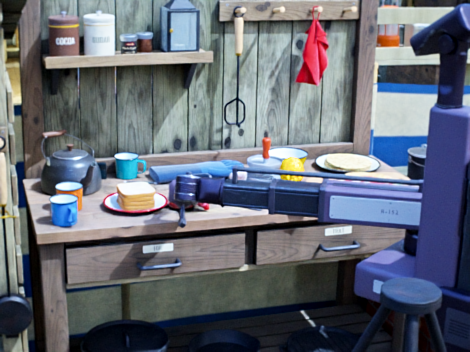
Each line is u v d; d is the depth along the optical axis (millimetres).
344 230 2768
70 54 2750
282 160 2966
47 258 2508
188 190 2329
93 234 2503
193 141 3099
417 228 2225
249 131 3154
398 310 1068
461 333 2002
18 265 2484
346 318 3352
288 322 3327
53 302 2555
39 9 2770
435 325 1126
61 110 2922
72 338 3142
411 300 1065
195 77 3030
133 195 2617
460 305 1990
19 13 2409
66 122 2940
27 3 2752
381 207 2225
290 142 3216
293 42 3101
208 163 3016
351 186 2262
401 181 2237
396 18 3418
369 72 3194
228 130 3128
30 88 2837
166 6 2856
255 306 3597
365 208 2234
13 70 9384
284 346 3093
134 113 3003
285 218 2677
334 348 3102
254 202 2306
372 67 3192
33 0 2755
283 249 2721
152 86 3004
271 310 3627
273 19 3031
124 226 2525
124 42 2807
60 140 2952
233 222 2627
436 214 2008
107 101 2961
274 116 3166
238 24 2952
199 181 2337
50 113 2914
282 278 3593
